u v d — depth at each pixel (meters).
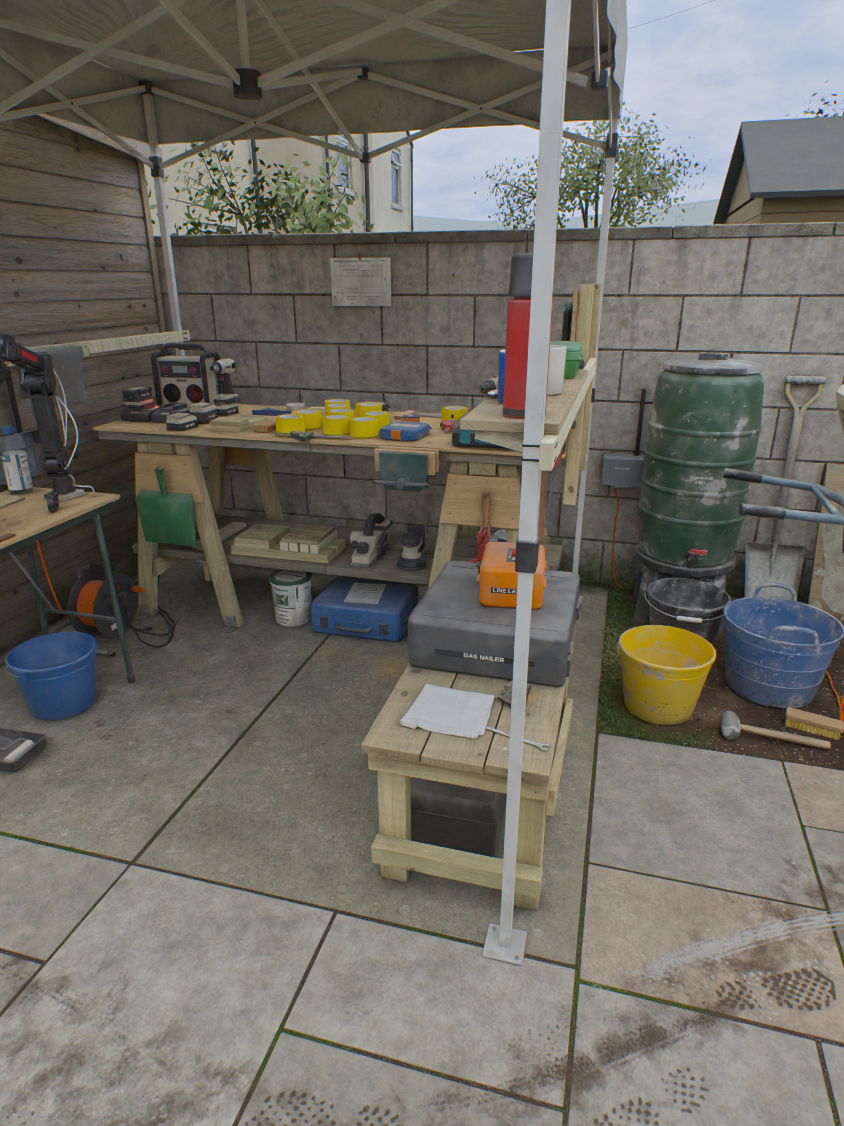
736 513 2.884
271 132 3.018
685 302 3.019
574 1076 1.364
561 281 3.118
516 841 1.510
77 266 3.066
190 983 1.546
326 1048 1.417
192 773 2.202
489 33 2.574
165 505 2.899
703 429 2.737
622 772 2.204
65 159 2.948
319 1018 1.472
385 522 3.115
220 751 2.304
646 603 3.094
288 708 2.535
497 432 1.252
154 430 2.837
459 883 1.799
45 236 2.887
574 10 2.432
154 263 3.532
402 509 3.718
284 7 2.515
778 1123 1.292
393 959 1.598
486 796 1.807
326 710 2.523
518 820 1.506
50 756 2.282
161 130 3.133
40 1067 1.384
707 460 2.772
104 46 2.091
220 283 3.535
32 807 2.062
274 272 3.442
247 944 1.636
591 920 1.697
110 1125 1.289
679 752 2.297
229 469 3.911
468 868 1.669
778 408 3.075
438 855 1.699
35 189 2.818
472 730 1.609
